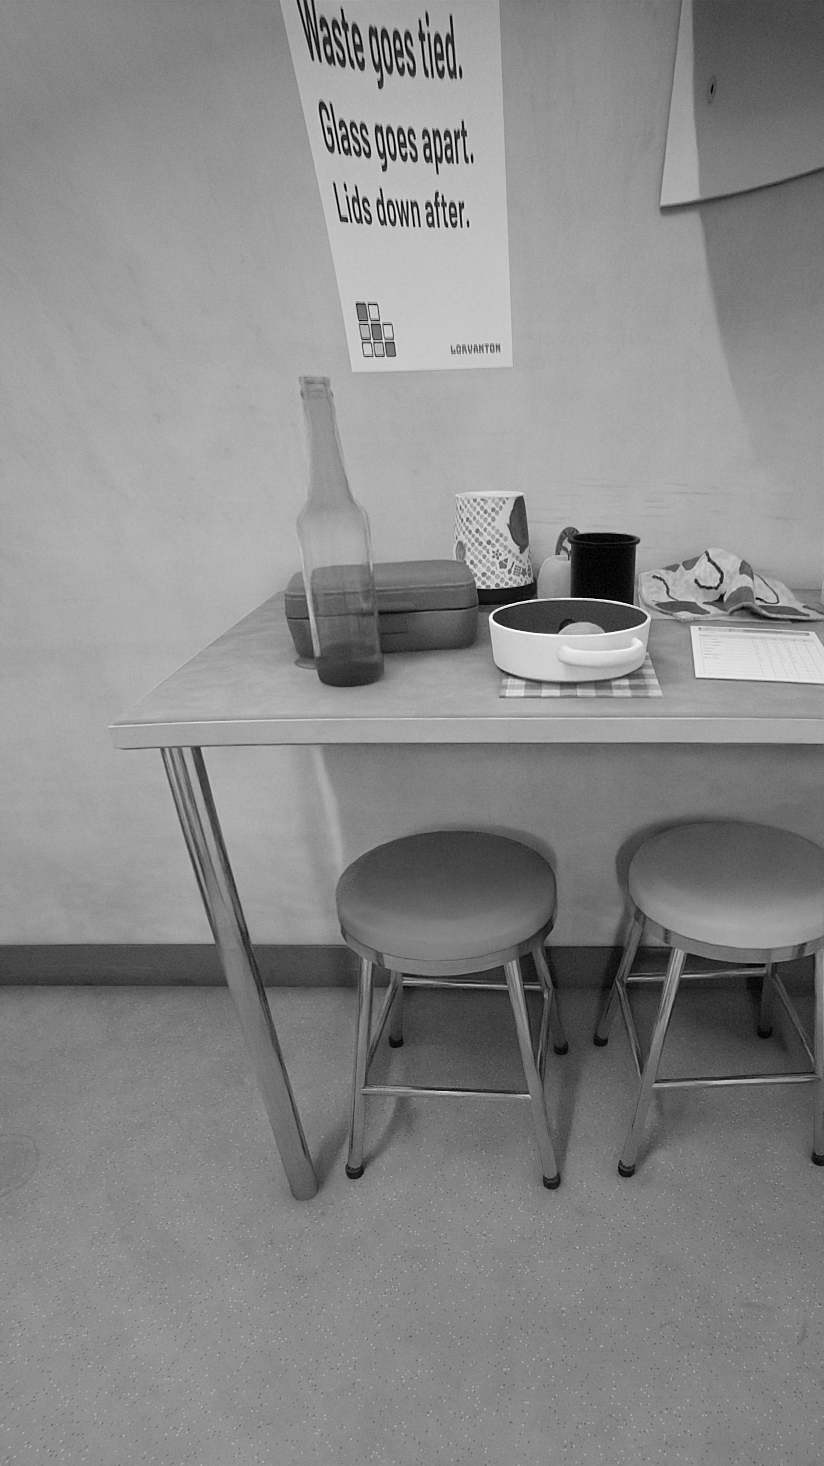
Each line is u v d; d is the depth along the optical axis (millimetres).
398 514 1117
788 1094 1389
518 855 1128
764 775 1350
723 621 993
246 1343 1039
